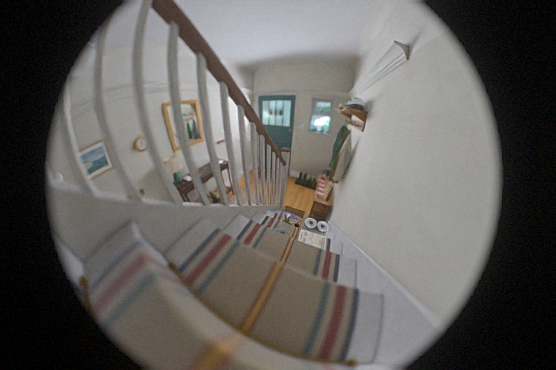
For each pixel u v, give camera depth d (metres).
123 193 0.755
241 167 2.958
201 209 0.463
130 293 0.061
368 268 0.347
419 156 0.247
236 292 0.245
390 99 0.451
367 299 0.197
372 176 0.642
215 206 0.545
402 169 0.347
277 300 0.234
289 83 2.041
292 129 2.543
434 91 0.124
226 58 1.386
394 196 0.373
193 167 0.389
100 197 0.107
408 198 0.281
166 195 1.338
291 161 2.948
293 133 2.563
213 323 0.128
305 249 0.554
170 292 0.105
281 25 0.667
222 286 0.254
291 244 0.582
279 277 0.293
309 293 0.247
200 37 0.196
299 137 2.562
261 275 0.296
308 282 0.276
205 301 0.203
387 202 0.416
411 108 0.276
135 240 0.149
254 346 0.106
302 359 0.085
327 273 0.436
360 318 0.154
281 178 1.630
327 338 0.129
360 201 0.743
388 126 0.494
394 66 0.317
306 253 0.535
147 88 0.699
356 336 0.111
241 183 2.793
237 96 0.468
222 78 0.362
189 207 0.402
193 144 1.567
